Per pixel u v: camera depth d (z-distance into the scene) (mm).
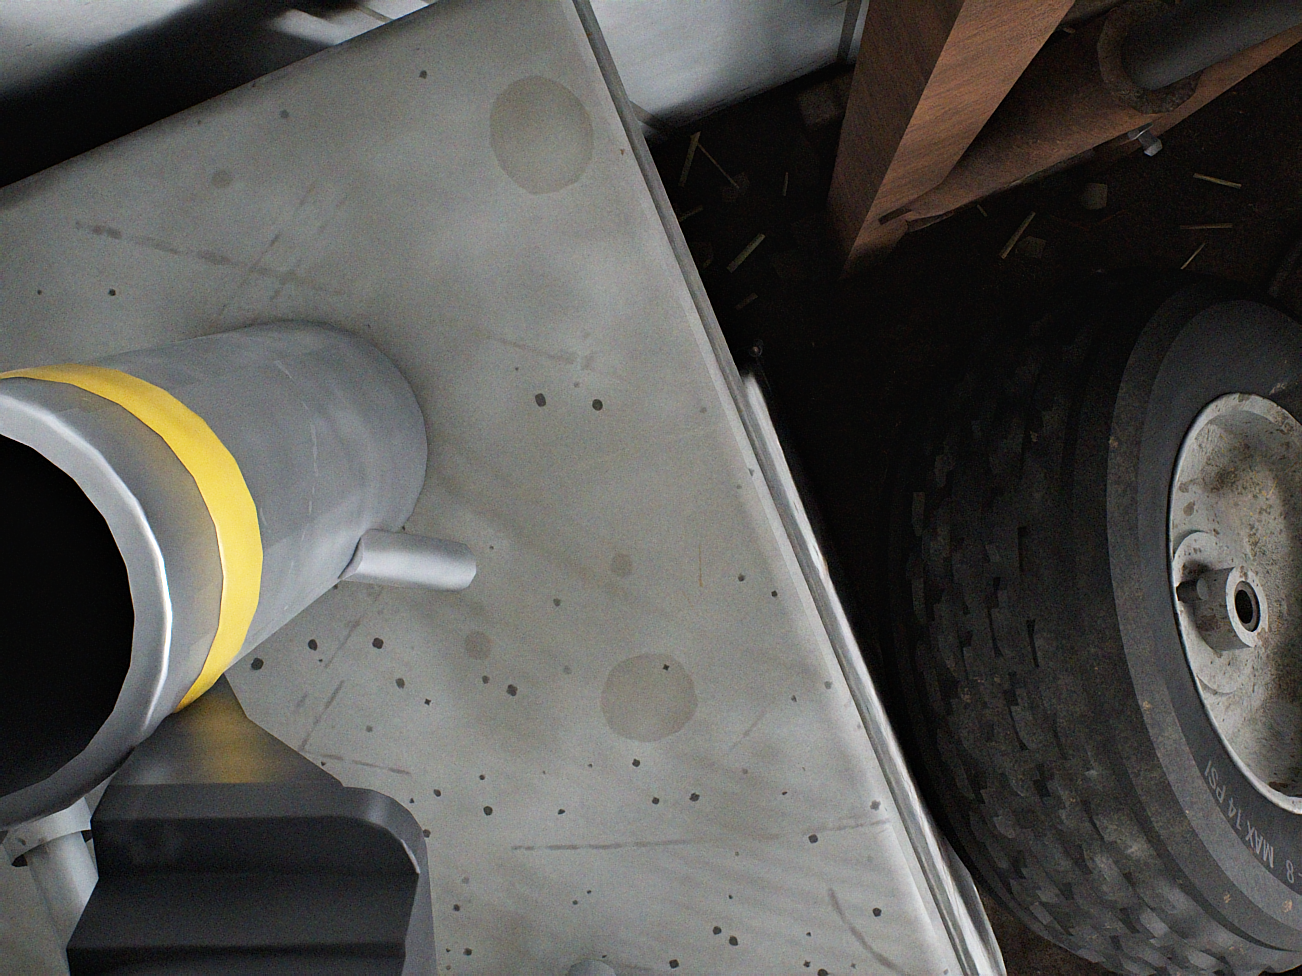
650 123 995
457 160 346
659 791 358
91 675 263
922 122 543
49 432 202
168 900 181
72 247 352
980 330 1105
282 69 348
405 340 351
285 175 348
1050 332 1048
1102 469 975
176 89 420
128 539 203
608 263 346
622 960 363
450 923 364
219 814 182
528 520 353
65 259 353
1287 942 1026
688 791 358
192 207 350
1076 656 963
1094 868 986
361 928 176
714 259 1300
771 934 360
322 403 292
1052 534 975
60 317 354
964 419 1036
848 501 1315
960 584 992
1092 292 1065
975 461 1013
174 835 182
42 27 321
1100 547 962
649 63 745
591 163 344
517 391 350
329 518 278
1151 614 962
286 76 347
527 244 347
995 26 415
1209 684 1093
